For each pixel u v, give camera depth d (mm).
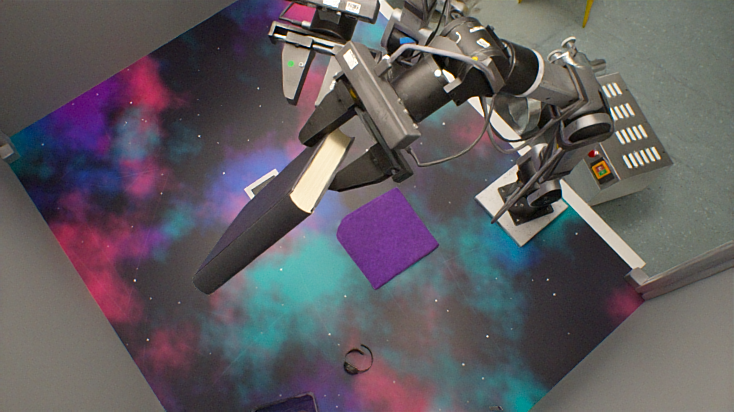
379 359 1075
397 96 626
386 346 1084
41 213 1171
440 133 1248
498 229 1171
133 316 1098
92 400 781
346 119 682
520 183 1064
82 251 1143
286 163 1218
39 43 1100
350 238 1152
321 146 676
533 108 2032
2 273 796
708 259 891
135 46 1268
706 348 641
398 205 1179
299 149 1230
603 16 2455
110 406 823
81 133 1237
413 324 1099
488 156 1230
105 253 1142
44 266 974
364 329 1095
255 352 1077
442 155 1229
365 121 659
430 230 1168
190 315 1100
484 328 1098
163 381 1056
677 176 2189
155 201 1183
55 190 1189
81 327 936
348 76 595
